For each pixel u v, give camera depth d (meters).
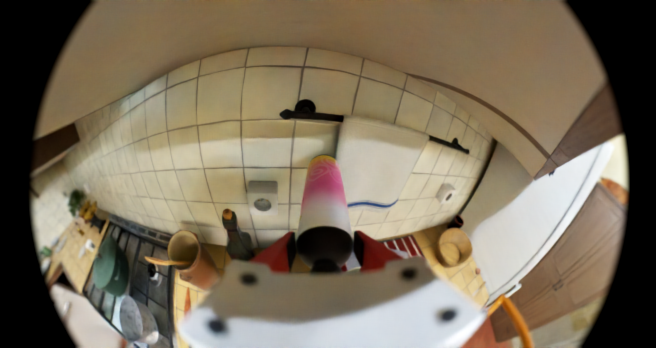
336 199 0.177
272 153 0.320
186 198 0.323
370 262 0.101
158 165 0.237
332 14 0.061
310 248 0.131
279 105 0.266
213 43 0.091
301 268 0.478
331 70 0.244
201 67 0.164
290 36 0.132
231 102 0.235
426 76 0.192
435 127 0.358
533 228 0.166
